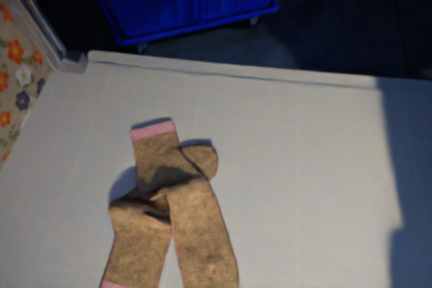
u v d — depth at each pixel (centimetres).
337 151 46.7
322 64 169.3
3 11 43.8
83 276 39.0
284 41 177.9
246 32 181.7
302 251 40.0
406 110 50.0
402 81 53.1
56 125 49.5
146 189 42.4
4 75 44.7
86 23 186.6
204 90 52.5
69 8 192.9
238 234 41.1
